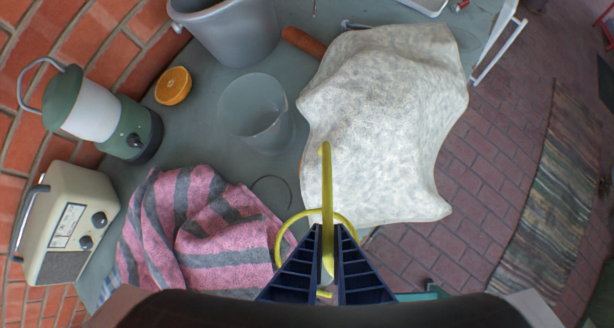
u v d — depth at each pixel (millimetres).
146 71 378
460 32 334
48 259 233
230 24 269
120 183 365
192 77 388
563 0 1204
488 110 1128
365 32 324
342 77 236
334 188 249
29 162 242
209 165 342
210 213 284
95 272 334
